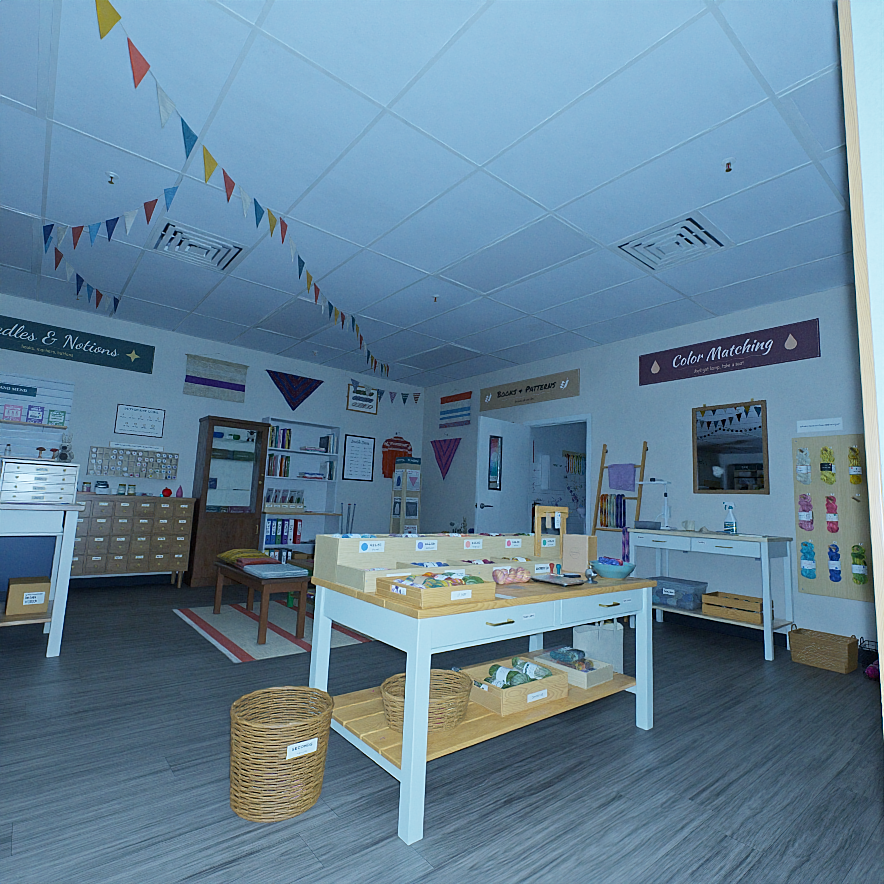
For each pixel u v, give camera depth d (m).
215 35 2.038
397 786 1.807
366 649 3.446
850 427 3.836
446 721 1.809
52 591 3.534
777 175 2.722
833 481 3.806
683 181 2.807
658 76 2.139
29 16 1.985
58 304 5.125
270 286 4.457
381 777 1.861
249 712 1.816
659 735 2.313
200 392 5.943
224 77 2.242
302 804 1.622
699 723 2.465
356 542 2.050
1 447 4.789
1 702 2.359
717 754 2.154
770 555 3.757
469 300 4.573
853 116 0.885
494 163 2.728
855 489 3.754
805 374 4.102
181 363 5.859
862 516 3.705
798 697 2.883
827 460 3.778
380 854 1.456
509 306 4.661
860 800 1.847
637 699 2.412
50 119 2.539
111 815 1.577
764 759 2.128
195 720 2.260
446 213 3.218
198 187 3.057
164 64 2.187
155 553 5.210
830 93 2.181
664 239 3.453
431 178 2.877
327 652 2.086
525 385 6.433
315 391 6.908
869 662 3.596
